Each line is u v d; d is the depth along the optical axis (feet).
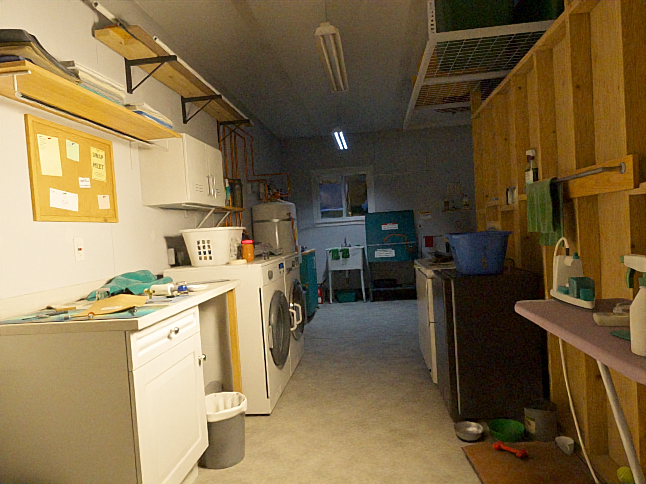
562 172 7.709
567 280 4.892
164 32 10.877
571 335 3.458
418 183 23.785
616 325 3.581
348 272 23.891
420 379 10.859
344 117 20.594
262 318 9.139
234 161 15.891
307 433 8.356
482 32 8.597
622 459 6.325
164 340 5.866
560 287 4.818
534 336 8.097
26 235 6.158
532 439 7.577
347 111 19.576
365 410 9.233
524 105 9.154
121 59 8.862
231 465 7.324
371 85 16.202
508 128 10.477
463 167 23.500
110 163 8.196
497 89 10.216
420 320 12.403
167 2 9.643
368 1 10.164
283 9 10.274
